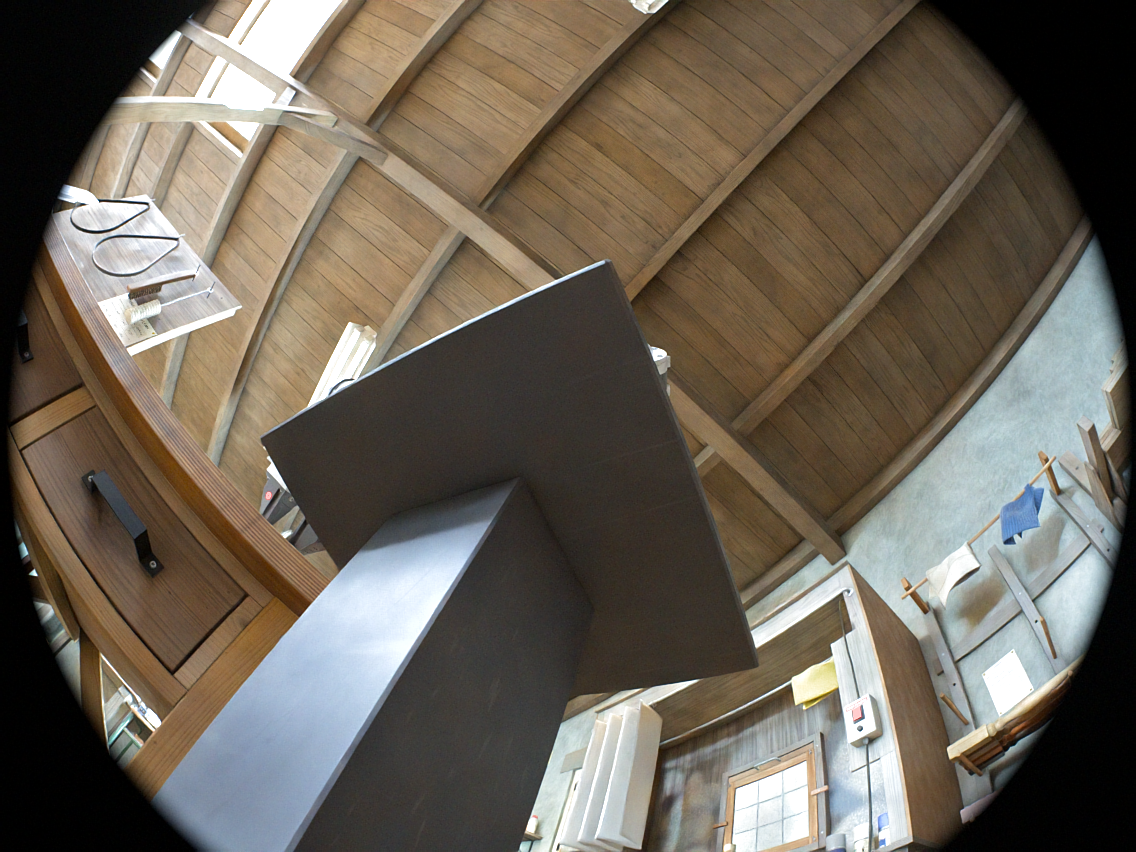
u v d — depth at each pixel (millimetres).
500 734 175
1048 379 1543
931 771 805
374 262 2519
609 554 277
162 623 303
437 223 2385
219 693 302
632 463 251
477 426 262
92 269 877
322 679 153
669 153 2066
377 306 2609
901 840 567
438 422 267
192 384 3118
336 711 132
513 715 188
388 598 196
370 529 314
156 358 3129
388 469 289
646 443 245
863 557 2162
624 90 1981
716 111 1941
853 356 2231
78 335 366
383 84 2128
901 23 1468
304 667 165
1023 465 1489
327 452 296
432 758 139
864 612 1224
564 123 2095
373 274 2545
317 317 2703
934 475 2041
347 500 309
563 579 271
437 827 124
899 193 1876
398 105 2168
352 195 2397
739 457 2221
